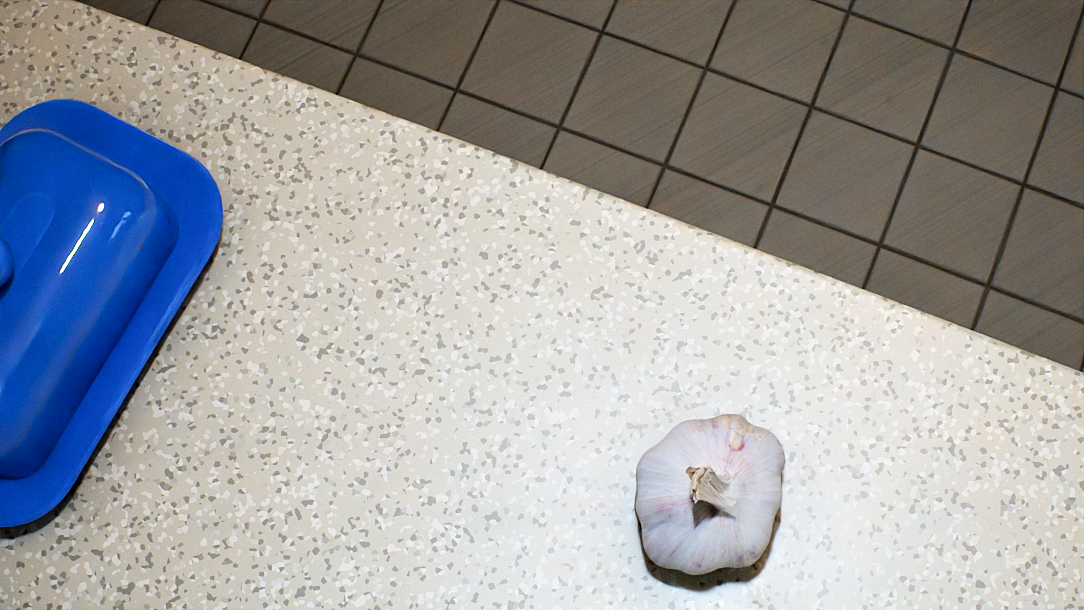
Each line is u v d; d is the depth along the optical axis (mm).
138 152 763
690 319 738
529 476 724
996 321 1652
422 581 715
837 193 1698
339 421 736
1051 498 706
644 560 711
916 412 720
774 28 1750
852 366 727
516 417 731
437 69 1762
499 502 722
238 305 753
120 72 788
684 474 675
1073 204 1680
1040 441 713
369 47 1774
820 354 730
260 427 738
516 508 721
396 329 745
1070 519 703
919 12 1744
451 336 743
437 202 760
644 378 732
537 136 1735
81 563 727
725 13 1758
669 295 741
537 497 721
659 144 1724
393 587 715
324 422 736
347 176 766
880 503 711
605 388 732
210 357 748
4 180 716
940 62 1728
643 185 1713
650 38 1756
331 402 738
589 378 734
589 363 736
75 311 707
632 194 1712
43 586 725
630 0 1769
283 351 746
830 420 722
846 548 707
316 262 756
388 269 753
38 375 701
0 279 686
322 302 751
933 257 1673
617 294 743
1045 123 1705
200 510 729
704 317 738
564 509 719
